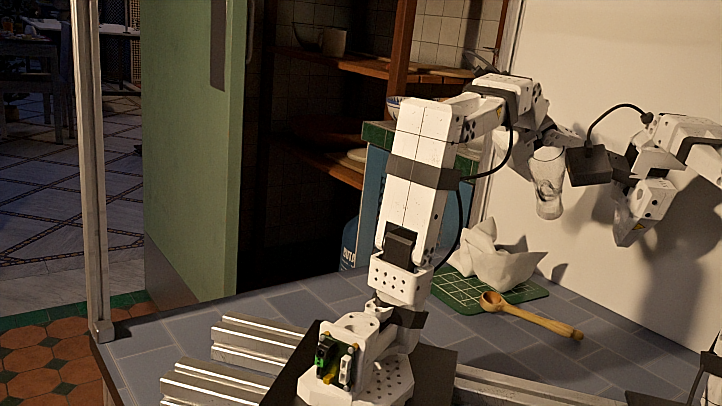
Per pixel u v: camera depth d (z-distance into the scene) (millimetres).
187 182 1681
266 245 2568
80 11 506
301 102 2437
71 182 3435
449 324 718
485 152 939
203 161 1548
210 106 1463
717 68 663
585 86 801
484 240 811
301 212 2626
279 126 2410
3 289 2169
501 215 949
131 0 6809
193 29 1510
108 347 595
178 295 1871
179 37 1610
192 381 495
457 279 843
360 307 735
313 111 2488
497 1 1835
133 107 5901
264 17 2163
